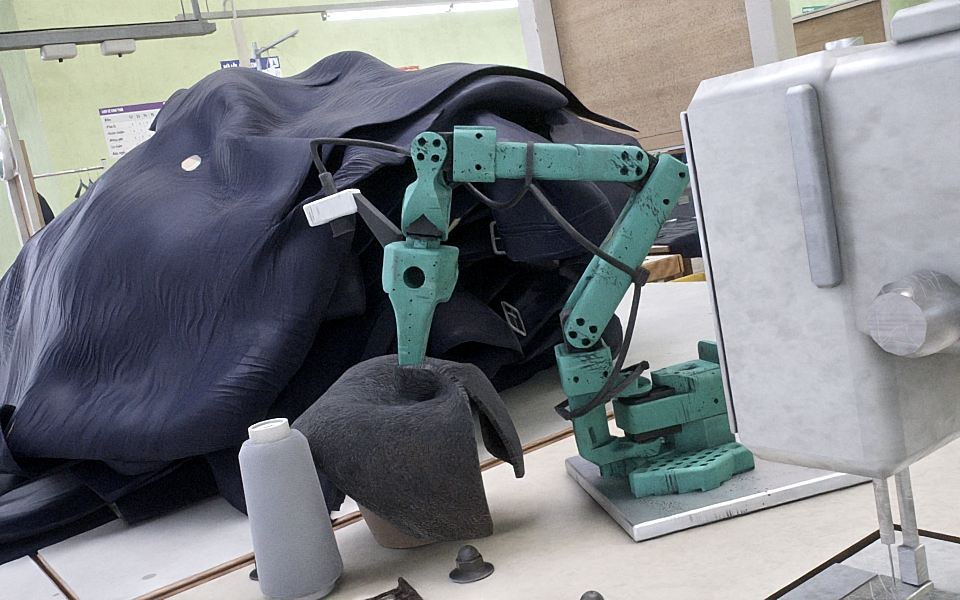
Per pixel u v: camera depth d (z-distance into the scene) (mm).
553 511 704
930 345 352
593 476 728
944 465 652
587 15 1551
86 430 831
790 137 400
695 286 1617
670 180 651
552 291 1069
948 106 347
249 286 828
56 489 949
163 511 877
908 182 366
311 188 919
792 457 445
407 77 1097
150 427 815
